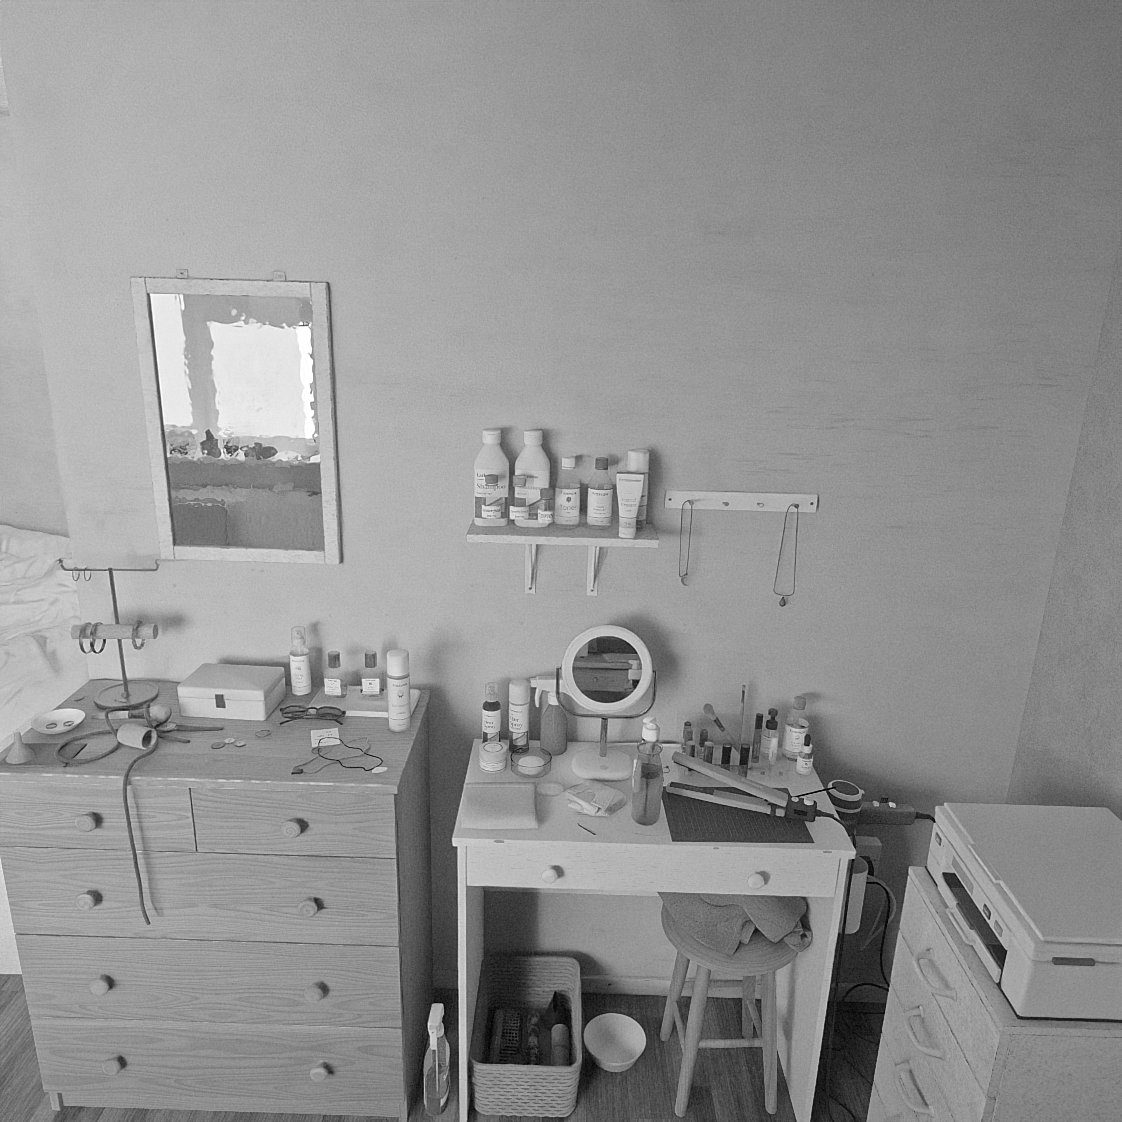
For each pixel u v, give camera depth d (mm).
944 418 1879
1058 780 1927
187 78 1706
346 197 1766
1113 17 1654
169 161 1750
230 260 1804
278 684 1964
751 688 2070
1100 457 1811
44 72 1707
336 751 1780
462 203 1766
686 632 2031
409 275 1808
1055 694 1949
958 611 2007
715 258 1790
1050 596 1980
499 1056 2100
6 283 3648
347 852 1723
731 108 1709
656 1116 1980
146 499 1955
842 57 1680
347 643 2051
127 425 1907
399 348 1851
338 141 1736
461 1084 1909
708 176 1745
